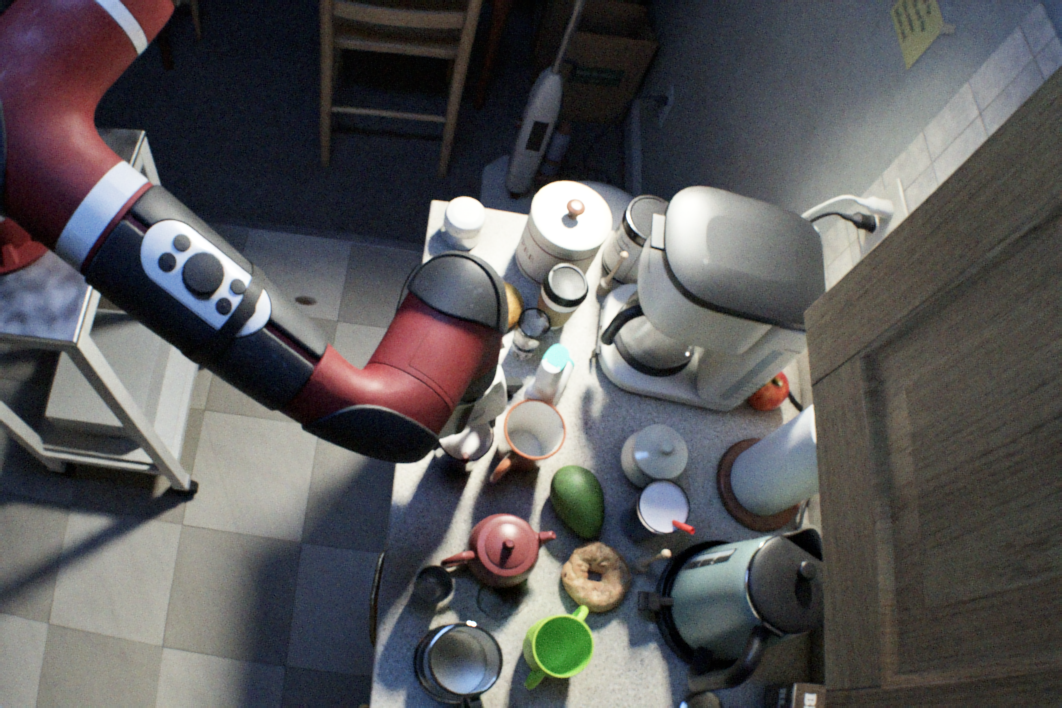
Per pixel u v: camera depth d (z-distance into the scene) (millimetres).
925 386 458
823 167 1221
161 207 513
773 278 889
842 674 492
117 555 1714
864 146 1095
